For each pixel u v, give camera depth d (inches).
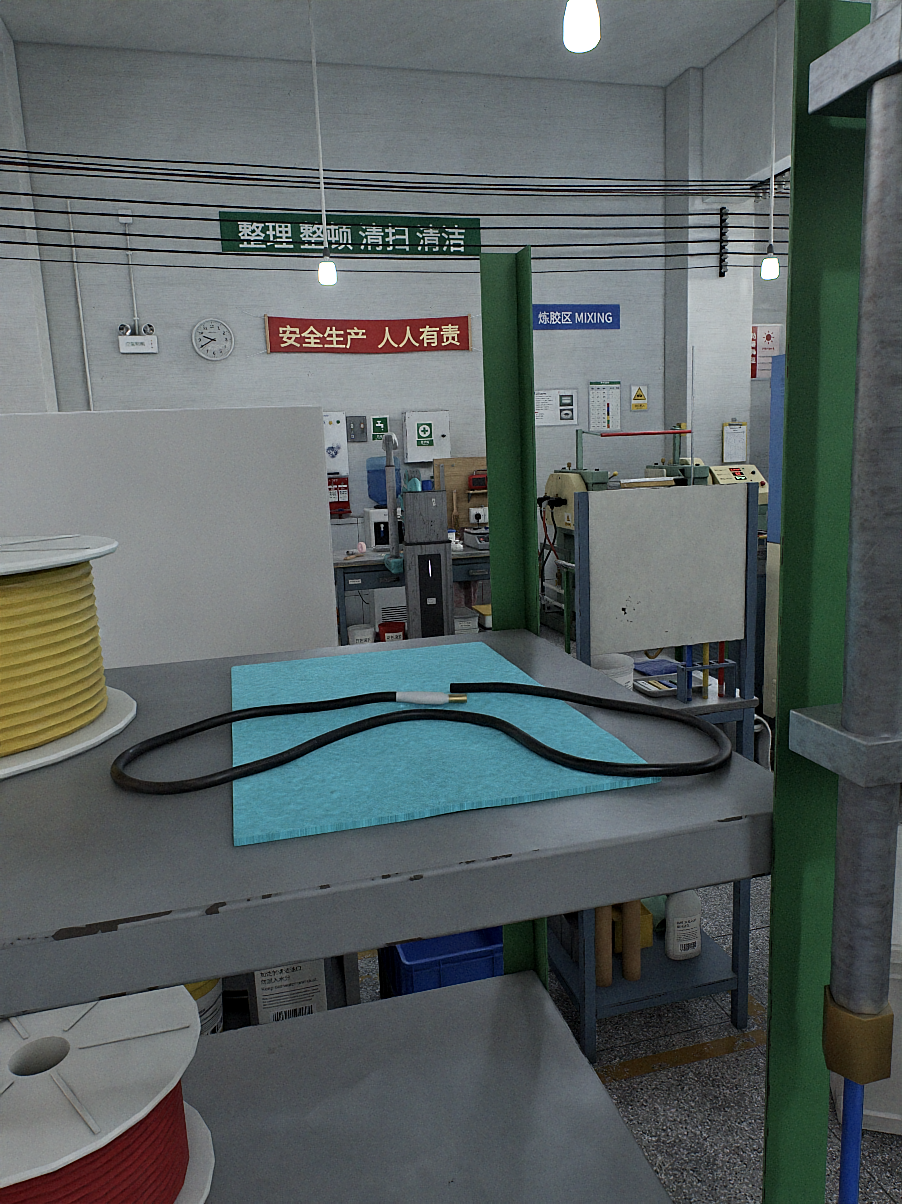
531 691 22.43
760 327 294.95
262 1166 25.44
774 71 213.34
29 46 227.03
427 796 16.44
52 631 20.05
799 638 14.84
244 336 252.62
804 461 14.29
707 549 72.74
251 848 14.95
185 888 13.66
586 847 14.60
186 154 240.83
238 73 240.87
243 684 25.07
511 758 18.25
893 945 66.26
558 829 15.19
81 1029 24.73
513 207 266.76
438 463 218.52
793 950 15.93
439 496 179.99
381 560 196.14
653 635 72.75
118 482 79.34
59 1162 20.12
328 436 262.98
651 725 20.49
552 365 278.31
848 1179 14.41
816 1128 16.81
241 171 245.17
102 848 15.19
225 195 245.12
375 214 256.52
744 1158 67.24
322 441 83.16
